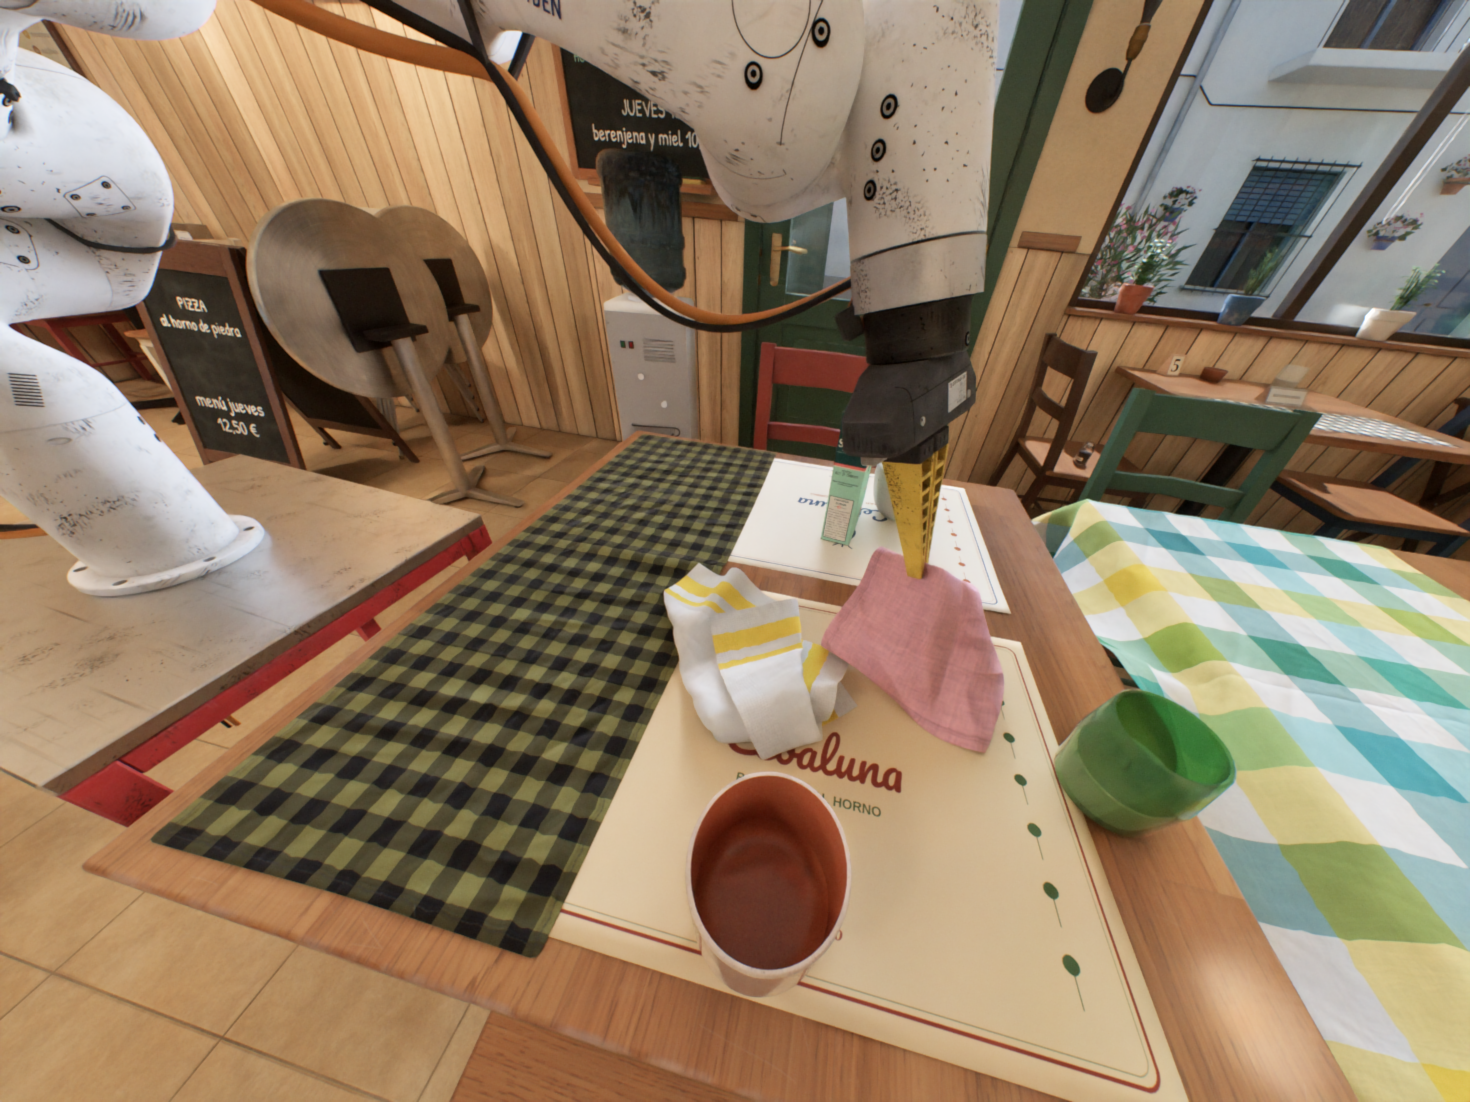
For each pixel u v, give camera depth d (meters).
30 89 0.262
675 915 0.238
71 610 0.369
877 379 0.242
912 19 0.174
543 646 0.378
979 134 0.194
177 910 0.736
